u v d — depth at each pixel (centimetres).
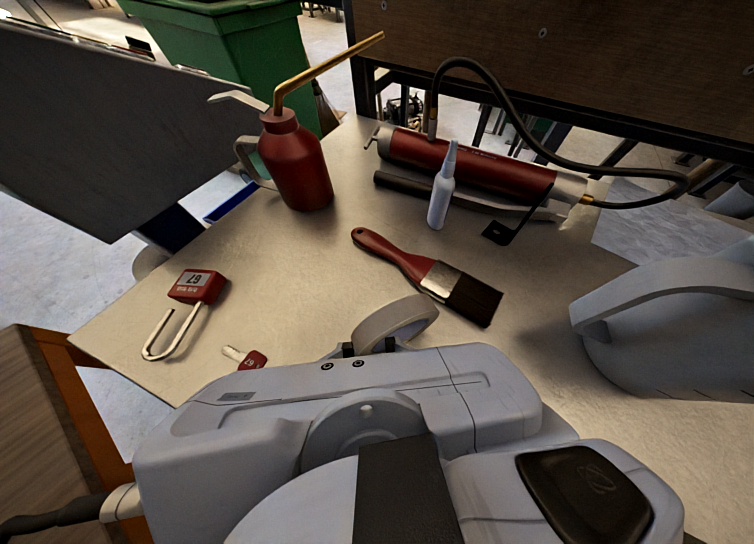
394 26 34.4
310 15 443.0
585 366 23.3
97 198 25.4
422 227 32.7
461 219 34.1
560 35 28.7
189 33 81.0
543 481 5.6
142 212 29.3
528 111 50.3
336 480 5.0
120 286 112.5
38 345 32.6
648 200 29.7
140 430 82.5
